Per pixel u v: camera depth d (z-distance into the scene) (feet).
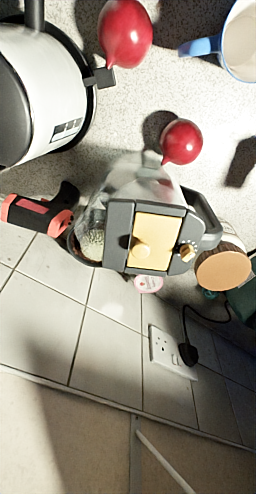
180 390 1.643
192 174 1.524
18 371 1.037
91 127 1.360
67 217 1.284
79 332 1.389
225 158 1.463
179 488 1.230
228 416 1.816
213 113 1.316
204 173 1.520
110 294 1.779
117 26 0.924
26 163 1.484
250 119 1.334
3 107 0.672
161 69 1.199
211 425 1.633
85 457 1.033
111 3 0.920
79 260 1.623
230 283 1.544
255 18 1.062
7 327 1.126
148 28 0.964
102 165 1.490
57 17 1.085
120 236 0.919
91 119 1.269
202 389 1.809
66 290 1.514
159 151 1.439
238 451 1.692
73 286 1.576
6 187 1.579
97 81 1.120
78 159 1.468
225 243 1.480
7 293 1.233
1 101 0.664
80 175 1.529
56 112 0.868
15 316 1.185
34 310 1.276
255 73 1.015
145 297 2.066
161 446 1.311
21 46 0.736
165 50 1.154
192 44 0.931
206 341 2.301
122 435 1.203
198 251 1.536
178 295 2.217
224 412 1.814
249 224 1.749
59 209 1.257
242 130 1.368
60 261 1.640
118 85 1.240
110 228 0.897
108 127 1.360
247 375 2.429
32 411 1.008
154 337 1.760
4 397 0.973
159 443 1.314
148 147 1.425
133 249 0.882
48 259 1.576
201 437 1.543
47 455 0.949
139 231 0.903
